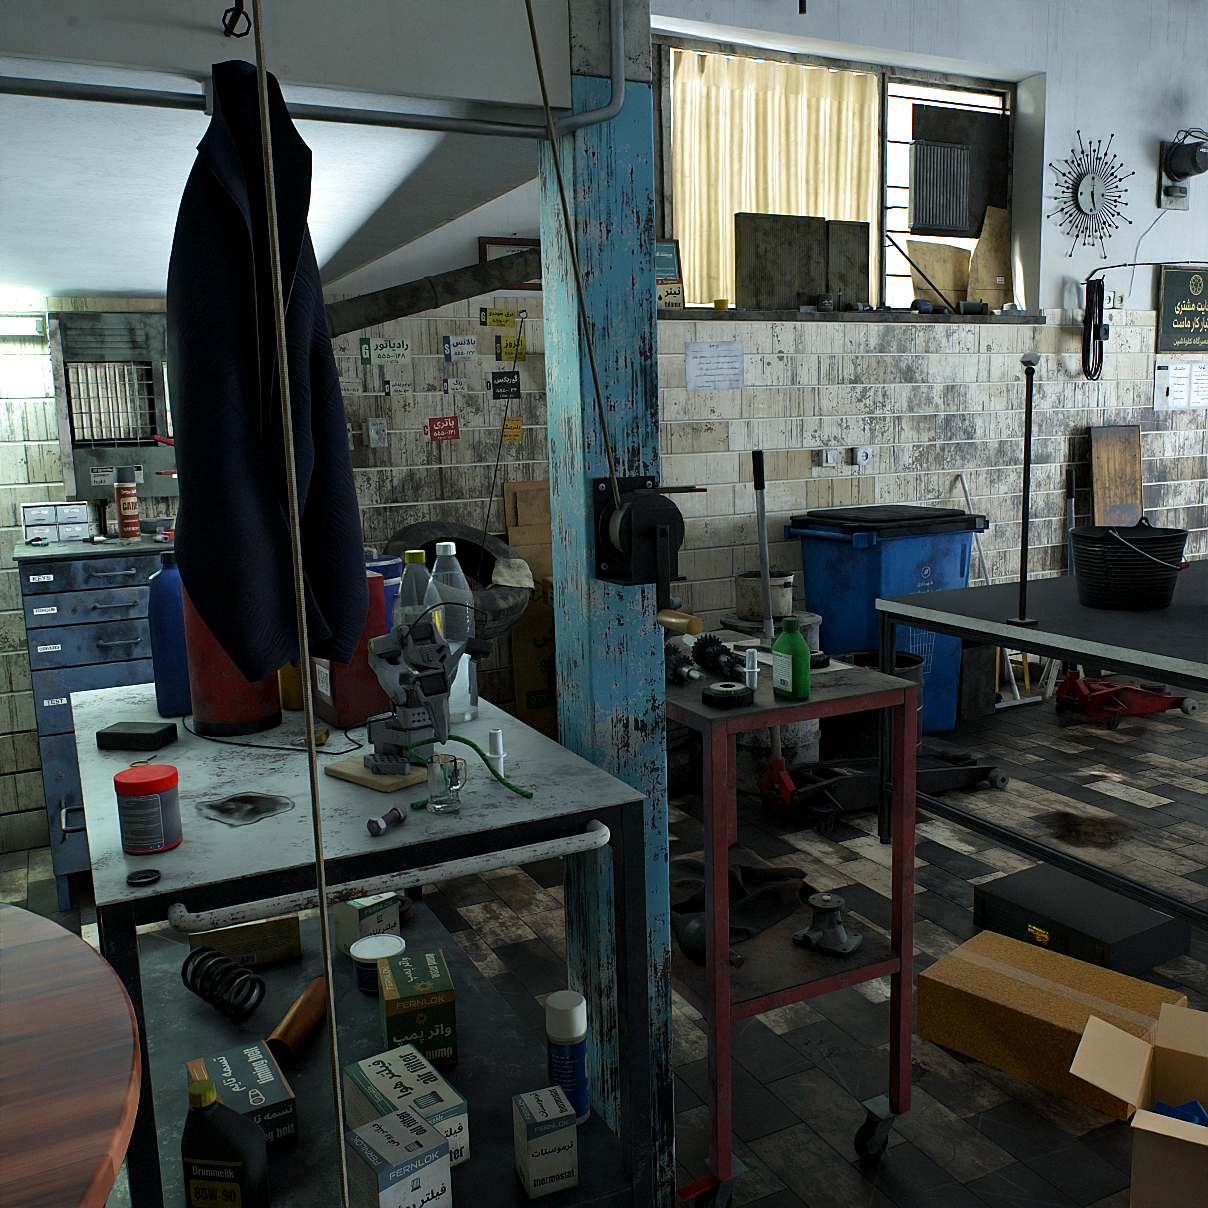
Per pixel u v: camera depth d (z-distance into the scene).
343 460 1.494
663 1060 1.992
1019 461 5.840
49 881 3.705
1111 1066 1.996
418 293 4.169
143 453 3.766
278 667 1.455
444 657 1.611
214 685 1.940
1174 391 6.278
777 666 1.995
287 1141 1.789
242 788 1.670
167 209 2.361
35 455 3.838
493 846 1.492
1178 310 6.206
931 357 5.494
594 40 1.688
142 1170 1.342
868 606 4.799
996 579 5.877
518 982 2.946
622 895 1.597
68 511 3.657
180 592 2.069
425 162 2.006
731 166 5.117
